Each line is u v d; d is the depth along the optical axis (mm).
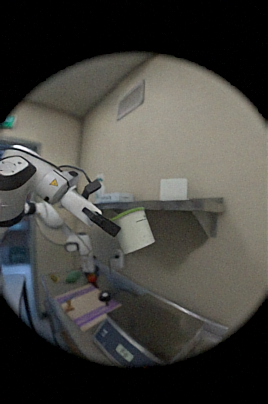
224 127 558
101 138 1368
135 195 970
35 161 318
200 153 643
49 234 1549
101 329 513
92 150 1507
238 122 513
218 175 583
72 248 927
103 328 513
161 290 781
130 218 369
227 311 519
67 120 1641
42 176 317
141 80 941
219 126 574
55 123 1544
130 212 369
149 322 511
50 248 1555
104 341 467
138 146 963
